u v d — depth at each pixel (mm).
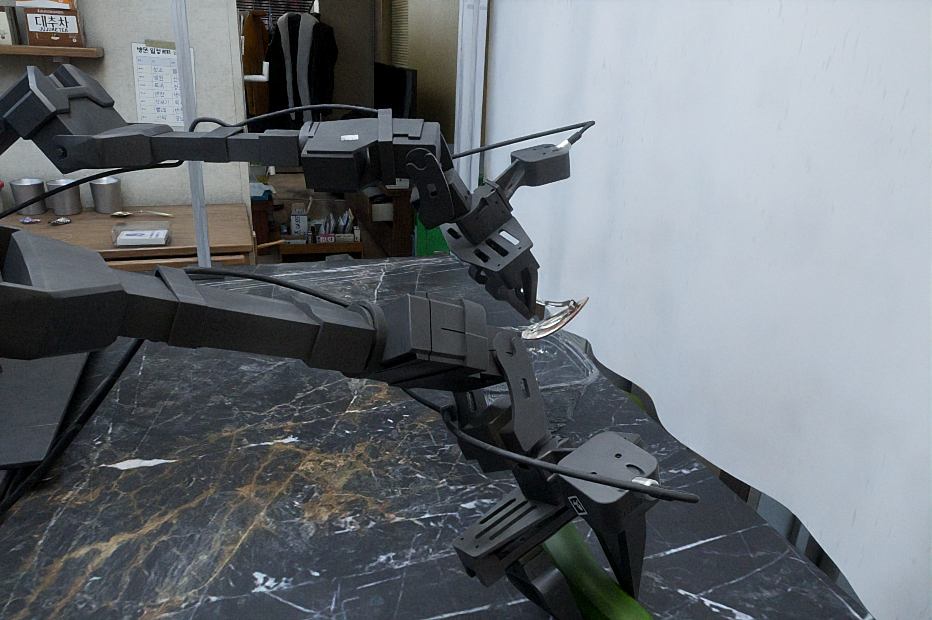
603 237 935
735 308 665
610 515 369
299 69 5022
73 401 777
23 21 1459
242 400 797
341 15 5390
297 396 812
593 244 961
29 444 631
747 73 622
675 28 732
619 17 845
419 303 379
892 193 517
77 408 763
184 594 519
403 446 723
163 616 499
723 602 538
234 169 1707
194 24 1564
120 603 508
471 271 700
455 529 603
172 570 542
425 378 414
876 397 537
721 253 671
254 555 562
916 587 496
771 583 560
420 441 733
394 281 1213
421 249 2516
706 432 721
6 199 1569
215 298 337
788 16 575
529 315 711
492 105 1276
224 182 1711
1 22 1382
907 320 506
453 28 3772
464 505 635
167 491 634
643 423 791
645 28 782
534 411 448
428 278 1237
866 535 546
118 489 633
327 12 5349
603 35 870
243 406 784
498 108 1249
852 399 565
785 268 611
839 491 580
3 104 580
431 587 538
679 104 744
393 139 583
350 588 533
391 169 588
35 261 276
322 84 5148
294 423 755
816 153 569
